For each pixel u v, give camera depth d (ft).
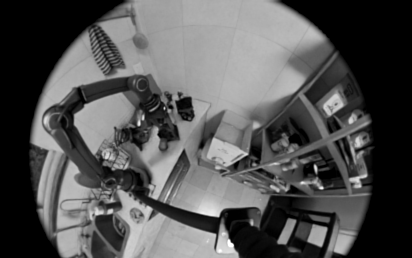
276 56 0.449
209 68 1.129
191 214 0.355
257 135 2.076
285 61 0.430
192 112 1.629
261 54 0.545
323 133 0.324
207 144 3.000
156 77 1.601
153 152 1.411
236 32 0.385
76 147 0.192
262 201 3.688
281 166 1.376
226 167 2.766
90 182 0.721
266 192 3.432
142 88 0.419
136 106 1.511
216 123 2.636
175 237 2.884
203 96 1.861
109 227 0.974
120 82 0.305
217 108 2.057
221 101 1.796
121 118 1.393
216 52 0.792
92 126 0.782
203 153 2.875
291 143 1.292
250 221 0.234
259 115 1.613
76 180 0.453
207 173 4.058
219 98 1.739
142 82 0.383
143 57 0.893
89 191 0.901
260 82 0.972
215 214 3.422
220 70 1.100
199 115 1.769
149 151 1.412
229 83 1.288
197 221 0.312
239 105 1.669
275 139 1.510
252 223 0.231
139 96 0.479
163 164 1.354
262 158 1.448
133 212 0.995
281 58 0.430
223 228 0.227
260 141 2.343
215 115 2.330
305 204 2.482
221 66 1.017
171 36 0.578
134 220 0.925
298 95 0.664
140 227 0.945
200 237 2.979
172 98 1.967
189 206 3.484
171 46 0.780
